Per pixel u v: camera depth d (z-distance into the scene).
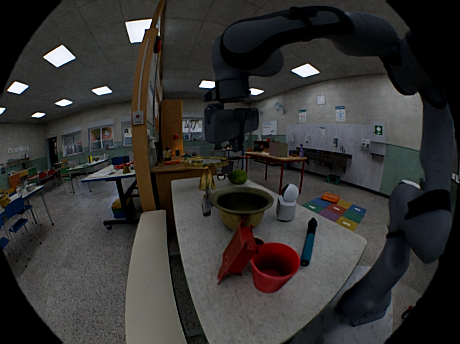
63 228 0.878
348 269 0.206
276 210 0.570
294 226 0.472
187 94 4.768
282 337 0.101
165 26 1.130
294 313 0.150
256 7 0.838
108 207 1.741
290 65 2.344
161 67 2.372
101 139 4.179
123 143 4.656
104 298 0.406
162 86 3.525
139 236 0.744
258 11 0.913
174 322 0.261
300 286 0.218
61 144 3.095
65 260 0.490
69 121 3.110
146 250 0.633
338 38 0.090
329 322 0.124
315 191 2.404
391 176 1.384
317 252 0.315
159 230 0.841
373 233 0.861
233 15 1.047
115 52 1.314
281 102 4.463
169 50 1.828
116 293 0.501
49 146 2.768
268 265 0.289
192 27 1.279
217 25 1.280
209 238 0.438
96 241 0.953
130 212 1.584
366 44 0.067
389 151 1.397
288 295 0.202
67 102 2.053
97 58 1.199
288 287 0.224
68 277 0.355
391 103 1.062
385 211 1.127
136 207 1.872
